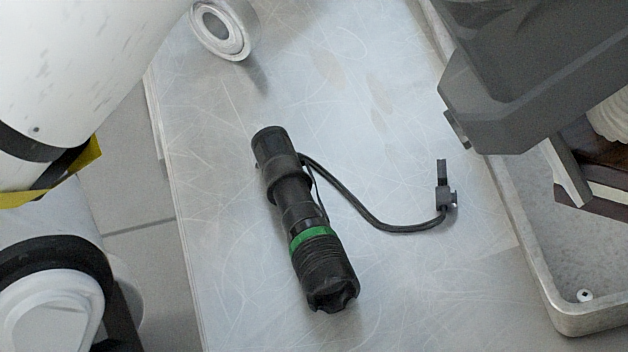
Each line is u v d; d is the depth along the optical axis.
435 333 0.811
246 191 0.901
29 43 0.472
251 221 0.883
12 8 0.471
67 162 0.569
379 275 0.844
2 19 0.473
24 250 1.202
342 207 0.883
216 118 0.948
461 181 0.887
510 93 0.533
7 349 1.245
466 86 0.557
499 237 0.853
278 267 0.856
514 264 0.838
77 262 1.237
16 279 1.204
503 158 0.888
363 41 0.983
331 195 0.891
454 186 0.884
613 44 0.530
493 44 0.517
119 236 2.013
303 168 0.909
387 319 0.822
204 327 0.832
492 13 0.514
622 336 0.796
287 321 0.829
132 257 1.984
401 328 0.816
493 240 0.852
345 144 0.919
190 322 1.896
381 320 0.822
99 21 0.471
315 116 0.939
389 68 0.962
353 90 0.951
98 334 1.637
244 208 0.891
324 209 0.857
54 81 0.478
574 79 0.535
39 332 1.232
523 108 0.536
